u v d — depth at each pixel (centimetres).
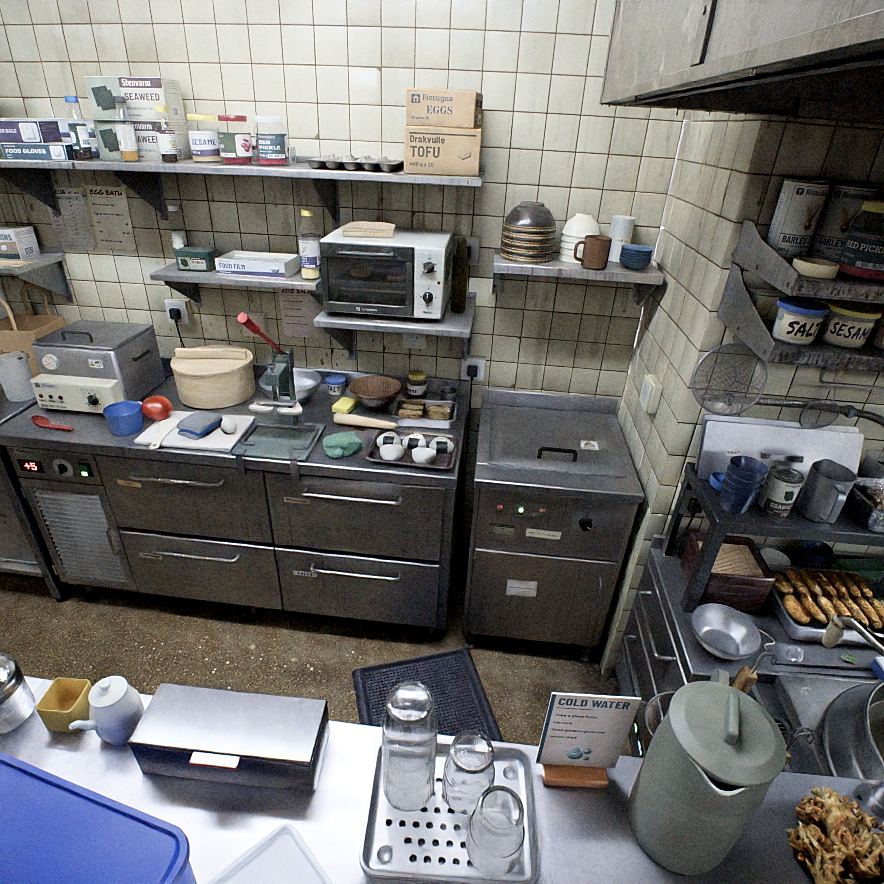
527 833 65.1
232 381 189.6
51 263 193.1
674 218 161.0
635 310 188.3
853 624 93.2
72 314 211.2
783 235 110.5
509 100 161.4
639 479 174.5
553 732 68.2
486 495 167.8
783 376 135.4
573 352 198.1
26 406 188.1
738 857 64.1
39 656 193.2
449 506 173.5
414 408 191.5
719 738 55.0
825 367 103.2
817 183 104.2
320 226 185.3
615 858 63.8
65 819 53.1
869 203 94.6
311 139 172.3
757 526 126.2
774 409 139.9
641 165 166.2
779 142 110.9
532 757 74.2
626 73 87.8
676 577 152.8
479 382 207.8
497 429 187.9
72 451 171.1
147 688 185.0
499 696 188.8
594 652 206.3
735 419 141.3
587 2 147.6
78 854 50.6
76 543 197.0
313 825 65.6
